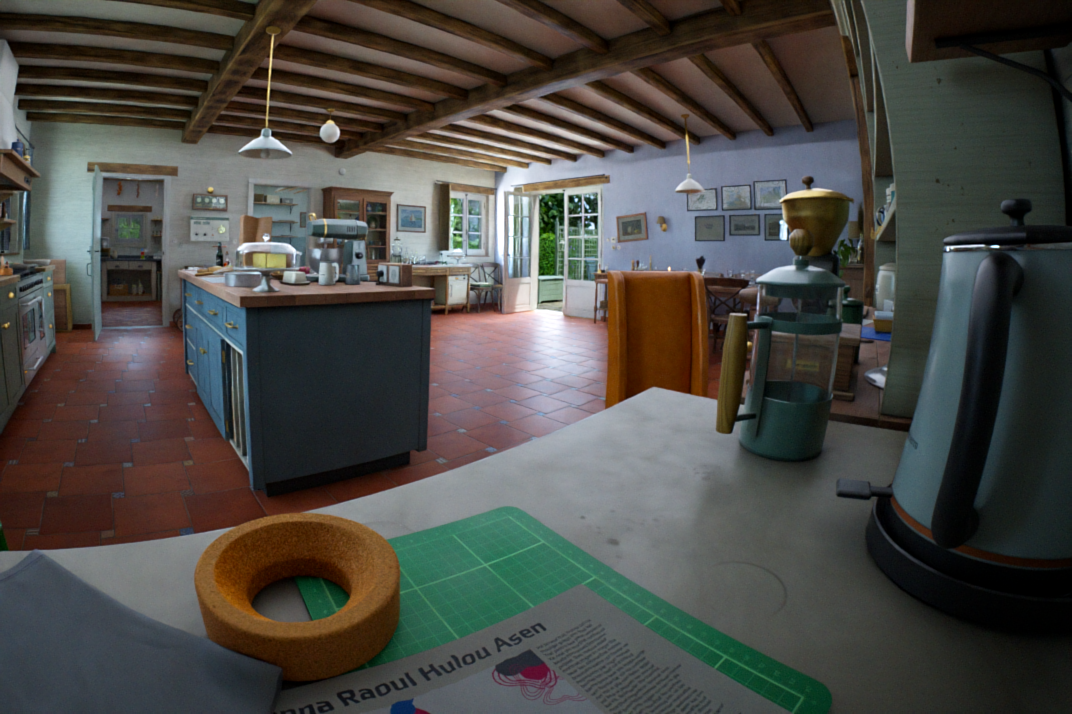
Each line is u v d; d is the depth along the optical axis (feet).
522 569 0.791
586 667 0.500
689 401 1.749
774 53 8.956
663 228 19.783
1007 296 0.261
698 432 1.405
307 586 0.748
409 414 7.145
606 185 22.675
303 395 6.181
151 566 0.755
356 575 0.711
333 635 0.522
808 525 0.705
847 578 0.480
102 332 17.141
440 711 0.450
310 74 13.832
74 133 16.966
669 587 0.662
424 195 26.865
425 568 0.815
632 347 5.457
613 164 22.250
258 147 8.657
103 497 5.351
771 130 14.707
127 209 28.997
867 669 0.264
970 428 0.284
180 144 19.558
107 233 28.297
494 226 29.972
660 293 5.484
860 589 0.433
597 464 1.268
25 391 9.061
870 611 0.369
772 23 6.620
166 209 19.315
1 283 6.775
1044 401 0.217
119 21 9.209
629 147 20.904
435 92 14.379
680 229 19.093
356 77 14.144
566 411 9.637
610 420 1.632
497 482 1.208
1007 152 0.648
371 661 0.559
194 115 16.290
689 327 5.400
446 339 18.519
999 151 0.680
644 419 1.604
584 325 21.521
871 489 0.586
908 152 1.064
